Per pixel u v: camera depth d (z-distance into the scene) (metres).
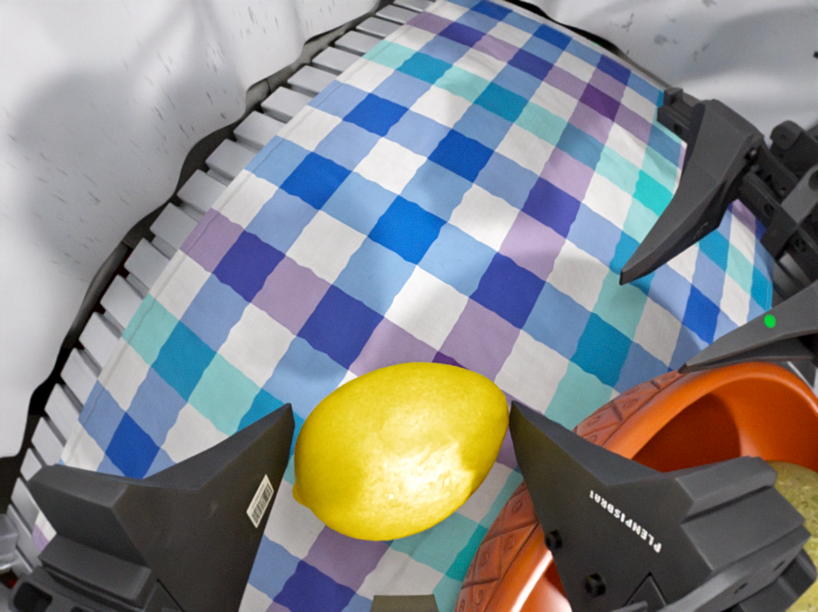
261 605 0.182
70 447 0.199
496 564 0.114
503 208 0.260
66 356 0.887
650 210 0.268
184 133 0.251
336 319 0.234
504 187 0.265
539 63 0.311
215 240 0.246
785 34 0.177
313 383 0.223
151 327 0.227
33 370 0.194
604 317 0.241
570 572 0.074
